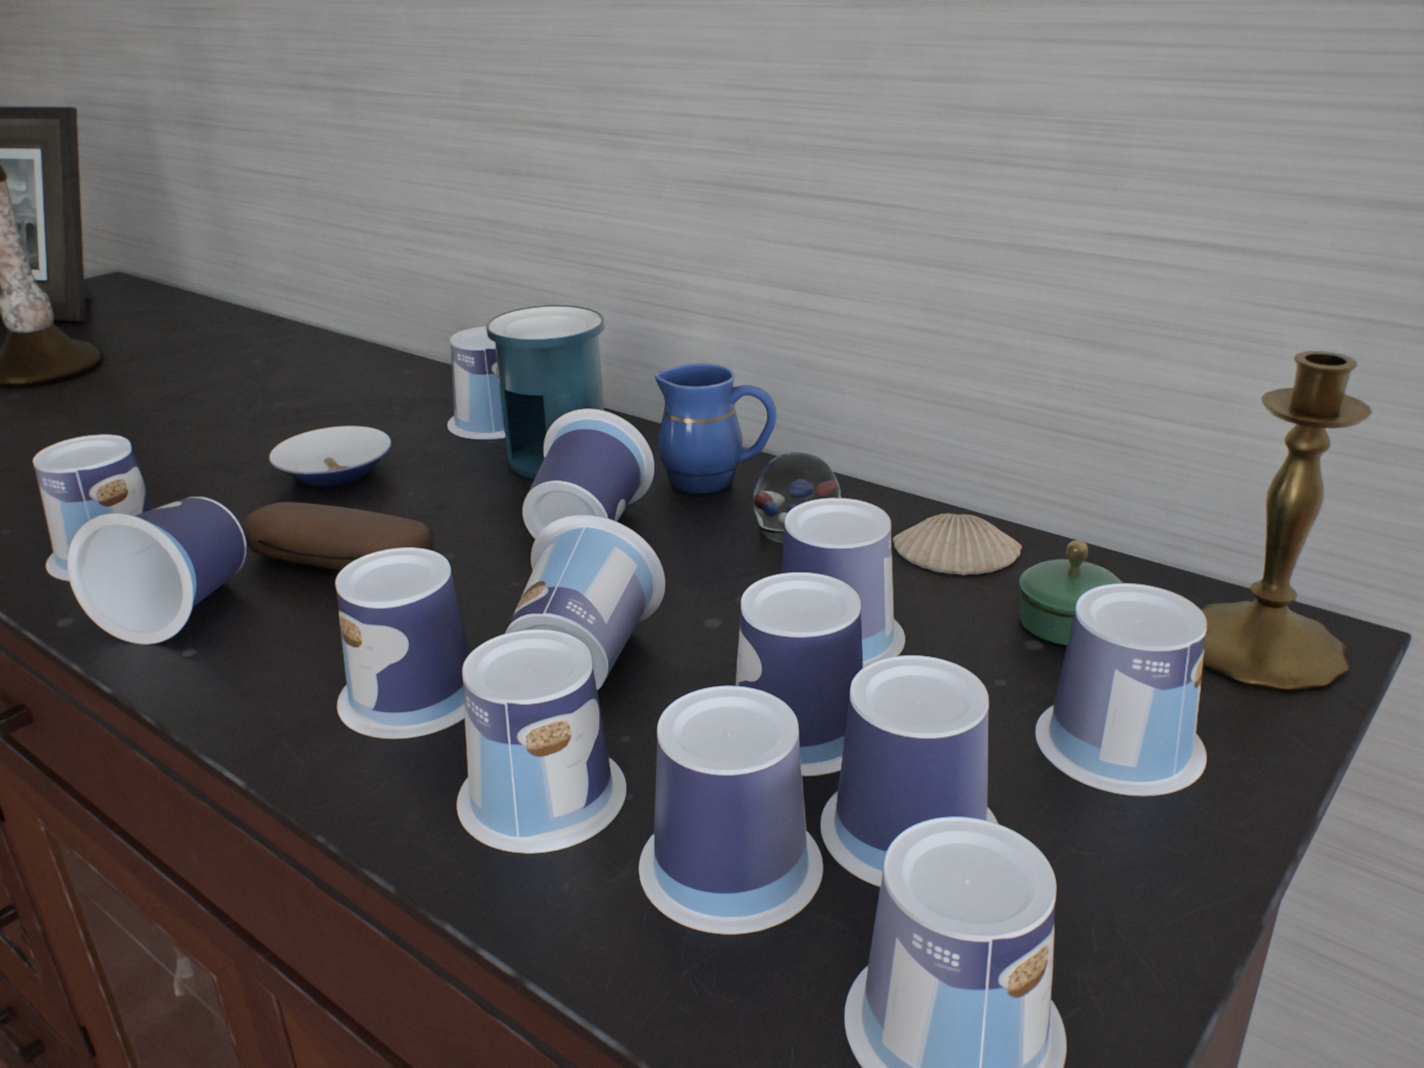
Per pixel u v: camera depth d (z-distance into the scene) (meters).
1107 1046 0.507
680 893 0.581
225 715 0.746
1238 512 0.857
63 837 1.179
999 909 0.467
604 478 0.906
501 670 0.631
